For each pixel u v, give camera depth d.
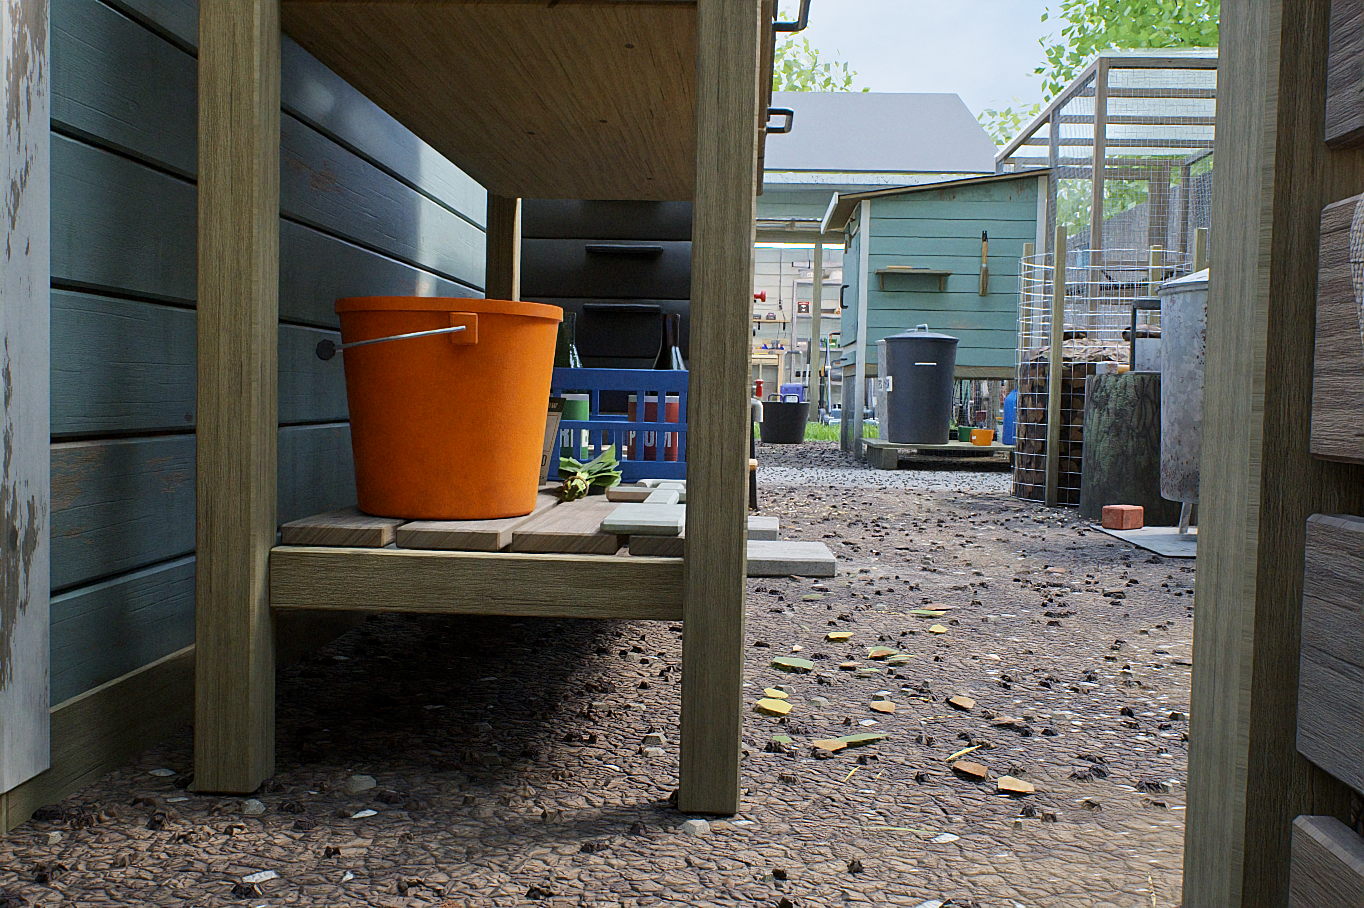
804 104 18.874
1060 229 3.885
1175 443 2.937
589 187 1.898
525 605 1.010
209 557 0.991
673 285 2.184
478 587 1.011
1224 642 0.596
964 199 6.521
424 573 1.013
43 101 0.925
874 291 6.568
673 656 1.571
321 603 1.018
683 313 2.185
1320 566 0.549
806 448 7.836
